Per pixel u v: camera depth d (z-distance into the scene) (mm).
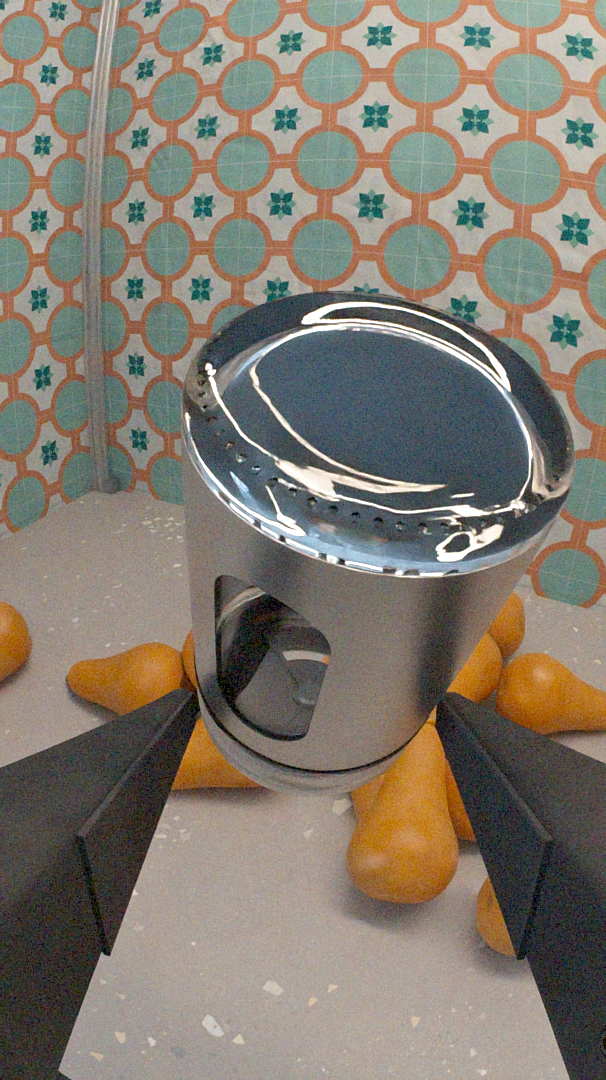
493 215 524
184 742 135
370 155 543
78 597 627
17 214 592
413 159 529
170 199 652
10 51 460
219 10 510
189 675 443
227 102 569
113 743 104
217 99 571
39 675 512
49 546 720
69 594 631
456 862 321
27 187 588
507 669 482
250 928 321
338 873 362
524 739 109
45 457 767
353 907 339
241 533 81
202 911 329
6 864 57
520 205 509
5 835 63
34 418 730
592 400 562
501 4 405
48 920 56
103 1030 243
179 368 748
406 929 324
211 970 291
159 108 600
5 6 412
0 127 510
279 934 318
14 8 424
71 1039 233
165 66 569
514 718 456
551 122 455
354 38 482
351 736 119
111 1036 241
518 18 408
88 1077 213
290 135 564
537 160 480
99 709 483
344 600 81
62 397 767
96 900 71
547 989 61
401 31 461
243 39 522
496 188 510
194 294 696
